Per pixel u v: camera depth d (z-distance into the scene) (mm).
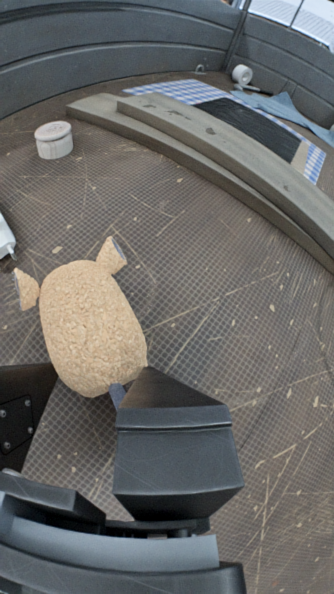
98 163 247
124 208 226
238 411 172
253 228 253
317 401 188
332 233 224
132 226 219
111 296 122
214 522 129
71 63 275
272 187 231
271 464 157
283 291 227
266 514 136
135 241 212
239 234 244
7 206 200
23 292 118
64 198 217
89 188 228
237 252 233
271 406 178
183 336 187
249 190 248
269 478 152
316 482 154
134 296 192
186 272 211
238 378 183
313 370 200
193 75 520
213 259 223
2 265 176
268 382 186
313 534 127
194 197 252
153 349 178
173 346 183
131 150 269
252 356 193
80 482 127
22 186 213
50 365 123
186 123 251
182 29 350
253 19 375
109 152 260
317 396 190
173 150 259
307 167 371
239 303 210
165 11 264
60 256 191
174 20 305
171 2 238
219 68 627
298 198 233
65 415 145
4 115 265
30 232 194
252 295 217
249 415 172
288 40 393
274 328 208
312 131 527
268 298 219
